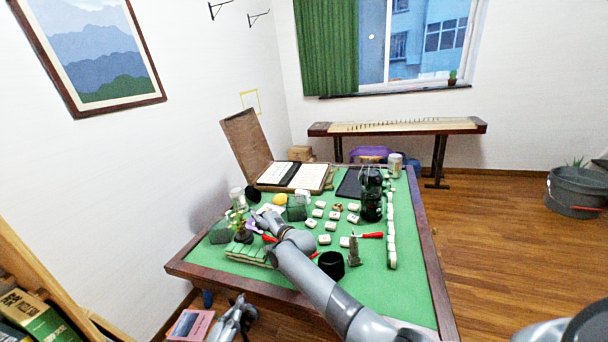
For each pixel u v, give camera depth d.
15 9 0.722
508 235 1.603
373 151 2.170
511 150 2.166
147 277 1.153
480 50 1.932
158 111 1.182
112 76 0.977
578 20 1.686
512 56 1.883
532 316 1.136
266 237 0.802
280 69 2.562
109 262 0.992
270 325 1.238
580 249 1.442
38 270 0.577
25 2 0.748
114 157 0.997
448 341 0.467
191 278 0.715
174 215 1.288
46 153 0.802
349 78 2.269
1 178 0.712
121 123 1.020
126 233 1.052
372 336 0.353
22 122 0.750
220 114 1.628
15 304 0.659
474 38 1.995
